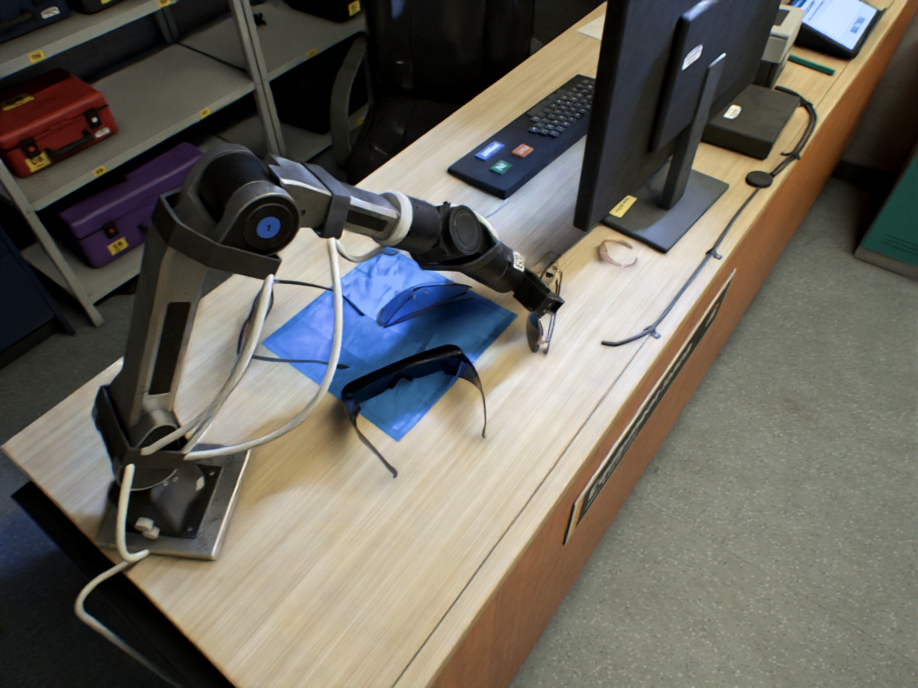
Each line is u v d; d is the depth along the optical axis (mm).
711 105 1032
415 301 974
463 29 1969
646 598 1578
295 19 2580
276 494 776
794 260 2327
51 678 1499
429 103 2127
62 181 1914
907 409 1907
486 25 1942
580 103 1287
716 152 1203
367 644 664
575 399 853
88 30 1762
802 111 1284
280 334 940
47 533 794
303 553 728
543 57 1456
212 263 535
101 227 2148
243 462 789
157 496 672
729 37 900
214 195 551
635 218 1068
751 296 1978
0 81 2120
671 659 1488
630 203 1094
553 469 787
